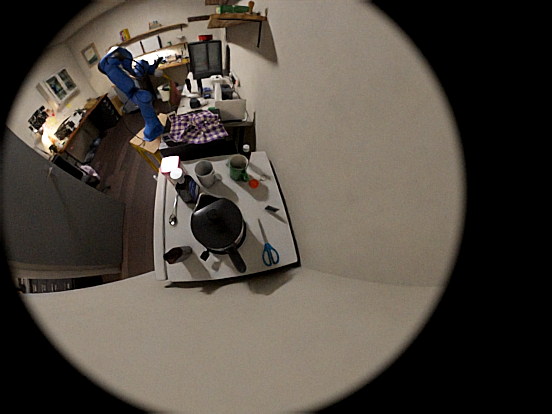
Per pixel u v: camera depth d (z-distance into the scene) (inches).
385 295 3.23
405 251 3.26
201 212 10.32
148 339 4.17
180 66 77.71
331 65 6.18
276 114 18.72
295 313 6.23
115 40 36.48
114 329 4.00
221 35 49.63
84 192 29.89
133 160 65.56
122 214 50.08
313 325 4.39
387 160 4.65
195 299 11.41
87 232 28.42
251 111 31.37
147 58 62.08
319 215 12.70
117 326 4.44
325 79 7.52
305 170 14.46
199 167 19.49
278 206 19.58
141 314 7.05
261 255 16.52
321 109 9.46
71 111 46.13
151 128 33.04
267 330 5.22
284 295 9.47
